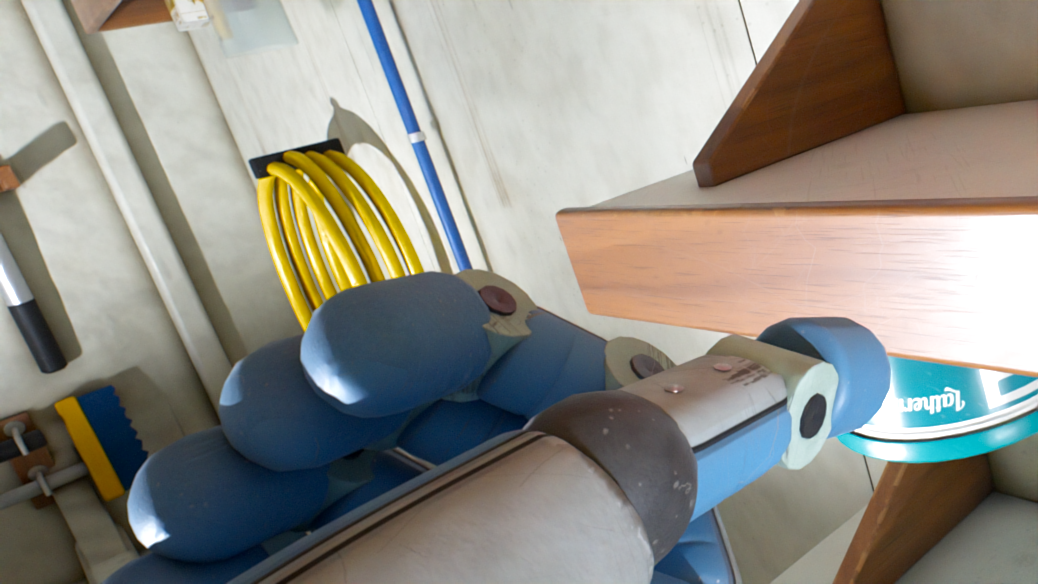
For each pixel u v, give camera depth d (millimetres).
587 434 84
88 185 1683
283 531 108
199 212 1804
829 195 395
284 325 1910
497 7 924
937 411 431
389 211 1220
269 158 1246
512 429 122
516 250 1106
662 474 86
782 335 123
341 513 114
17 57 1614
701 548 103
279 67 1476
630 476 83
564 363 115
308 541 67
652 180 844
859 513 688
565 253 1019
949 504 636
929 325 338
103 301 1700
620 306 498
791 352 116
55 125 1650
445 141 1133
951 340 333
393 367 97
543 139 959
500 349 111
